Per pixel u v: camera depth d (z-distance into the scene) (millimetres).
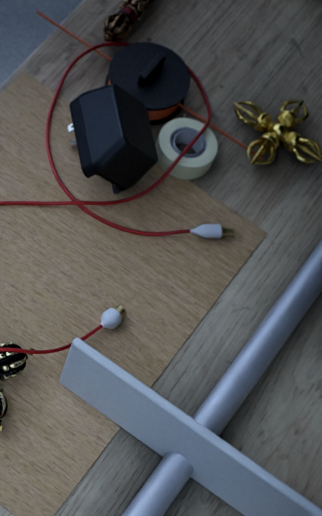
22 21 2188
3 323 944
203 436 840
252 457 917
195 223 1006
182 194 1018
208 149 1018
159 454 907
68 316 953
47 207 997
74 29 1086
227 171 1035
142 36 1091
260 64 1092
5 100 1041
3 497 880
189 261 989
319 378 954
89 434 910
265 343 934
